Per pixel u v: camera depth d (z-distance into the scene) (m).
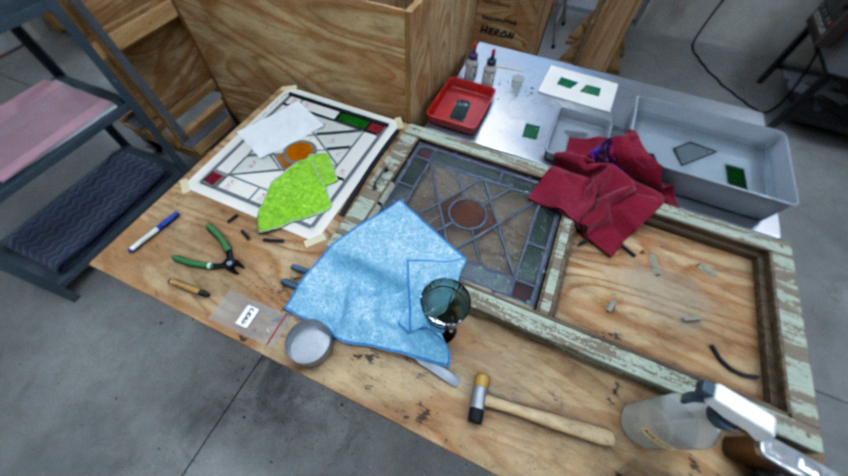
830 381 1.451
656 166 0.869
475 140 1.042
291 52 1.059
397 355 0.684
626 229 0.835
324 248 0.811
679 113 1.030
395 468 1.264
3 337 1.490
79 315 1.547
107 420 1.330
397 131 1.020
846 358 1.503
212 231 0.816
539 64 1.261
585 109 1.129
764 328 0.708
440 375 0.660
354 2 0.848
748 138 1.004
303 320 0.681
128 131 2.182
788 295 0.729
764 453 0.536
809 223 1.887
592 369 0.676
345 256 0.765
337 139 1.007
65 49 2.652
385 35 0.883
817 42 1.957
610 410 0.638
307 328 0.707
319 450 1.289
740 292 0.769
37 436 1.298
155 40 1.732
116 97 1.508
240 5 0.999
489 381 0.661
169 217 0.833
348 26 0.907
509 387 0.656
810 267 1.741
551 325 0.686
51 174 1.983
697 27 2.802
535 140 1.047
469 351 0.690
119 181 1.782
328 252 0.772
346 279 0.767
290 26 0.984
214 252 0.800
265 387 1.402
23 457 1.262
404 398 0.643
